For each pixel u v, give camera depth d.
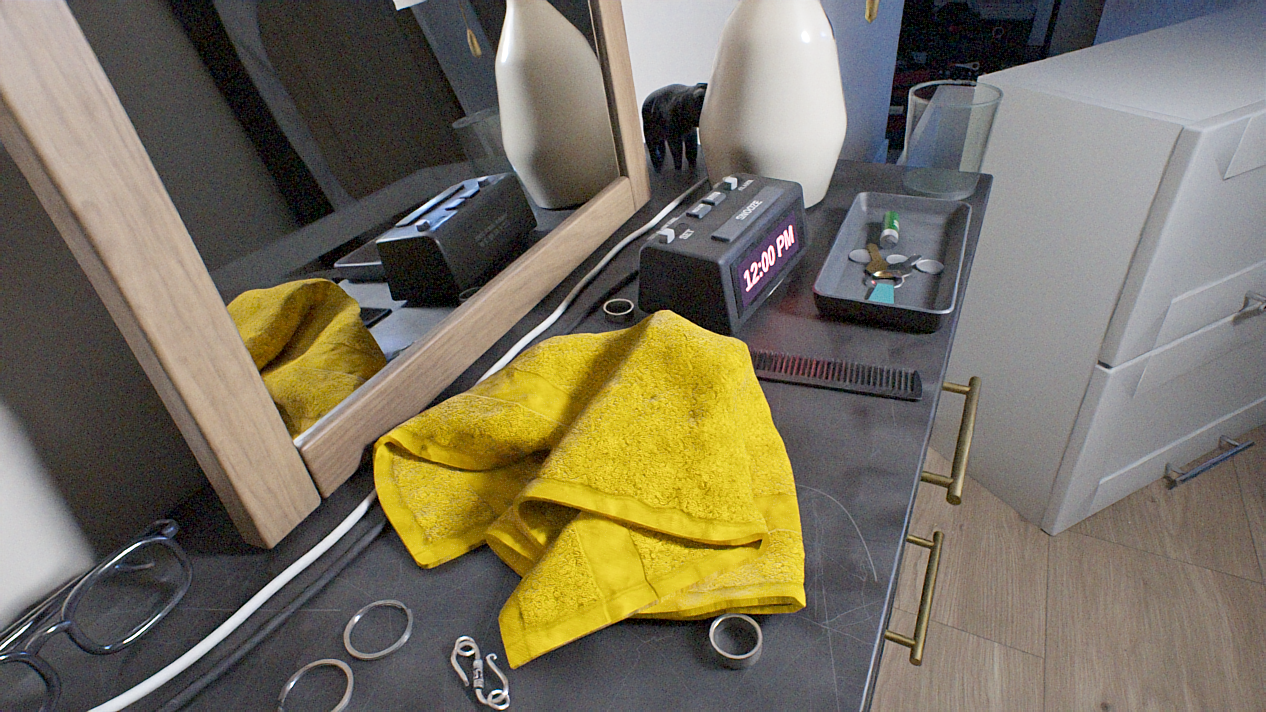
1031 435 1.391
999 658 1.231
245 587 0.400
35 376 0.393
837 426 0.478
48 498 0.411
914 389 0.499
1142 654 1.229
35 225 0.380
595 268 0.658
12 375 0.385
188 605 0.394
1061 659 1.226
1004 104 1.238
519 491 0.440
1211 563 1.365
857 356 0.538
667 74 1.008
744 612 0.358
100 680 0.362
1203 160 1.035
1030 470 1.418
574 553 0.375
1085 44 3.665
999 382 1.418
